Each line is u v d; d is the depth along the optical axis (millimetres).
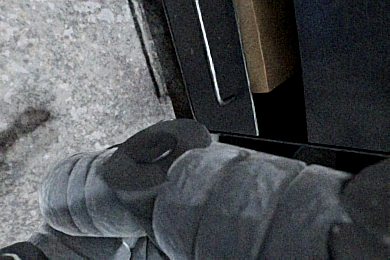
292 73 432
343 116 245
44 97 326
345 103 238
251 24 337
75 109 360
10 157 301
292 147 437
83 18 353
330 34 220
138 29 425
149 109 461
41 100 323
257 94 539
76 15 344
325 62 235
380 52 194
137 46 427
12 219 306
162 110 484
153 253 57
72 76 352
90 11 359
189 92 429
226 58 332
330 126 261
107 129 403
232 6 286
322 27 222
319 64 241
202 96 407
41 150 329
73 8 340
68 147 358
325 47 229
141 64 438
